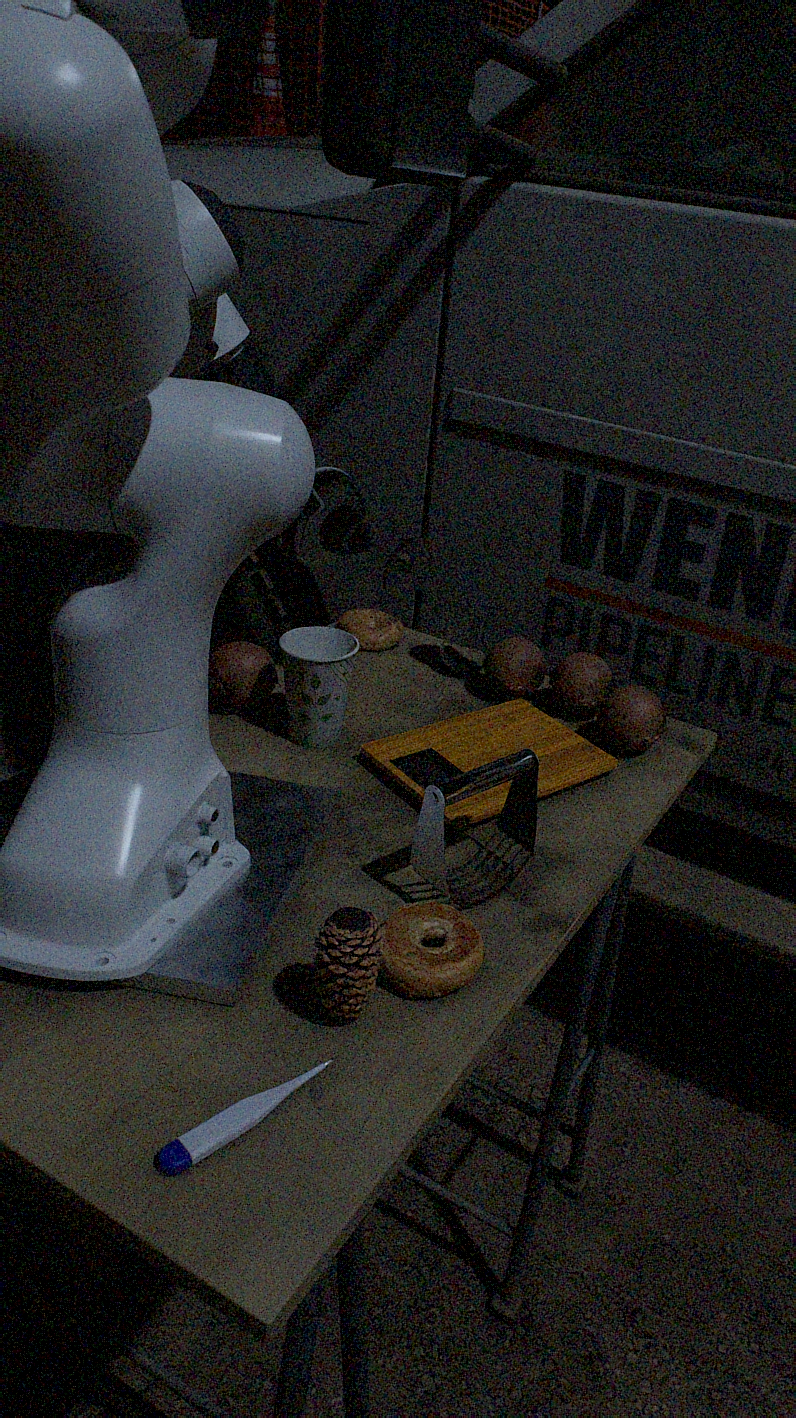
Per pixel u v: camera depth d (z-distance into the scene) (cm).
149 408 65.3
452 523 158.7
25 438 59.9
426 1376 124.6
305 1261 55.4
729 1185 155.1
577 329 139.4
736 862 233.8
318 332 159.5
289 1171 60.2
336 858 88.1
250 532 69.4
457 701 117.6
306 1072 66.1
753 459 133.5
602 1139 159.7
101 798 72.3
